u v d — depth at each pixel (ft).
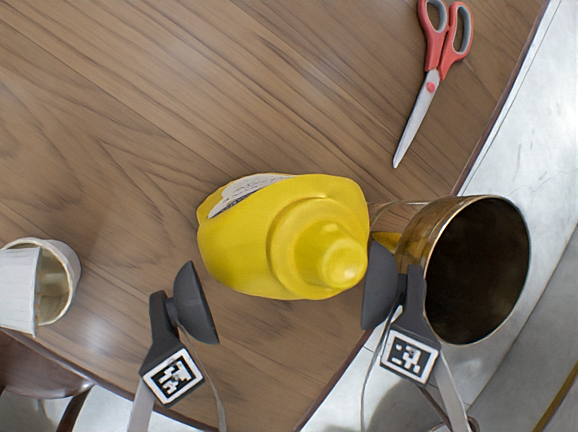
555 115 4.547
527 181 4.490
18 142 0.749
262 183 0.652
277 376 1.031
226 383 0.988
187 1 0.819
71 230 0.817
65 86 0.766
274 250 0.386
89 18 0.756
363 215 0.511
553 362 4.098
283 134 0.938
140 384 0.332
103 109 0.802
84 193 0.815
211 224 0.490
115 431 3.321
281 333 1.014
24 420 3.010
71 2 0.735
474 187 4.193
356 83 0.976
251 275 0.460
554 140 4.593
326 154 0.979
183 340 0.935
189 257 0.911
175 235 0.894
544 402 3.851
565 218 4.899
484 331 0.583
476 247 0.701
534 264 4.777
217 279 0.512
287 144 0.945
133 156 0.839
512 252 0.613
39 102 0.752
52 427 3.109
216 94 0.875
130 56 0.802
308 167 0.970
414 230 0.568
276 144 0.936
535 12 1.156
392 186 1.052
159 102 0.839
